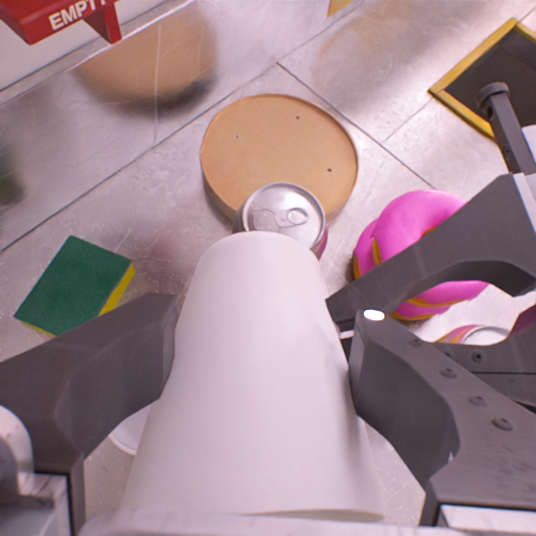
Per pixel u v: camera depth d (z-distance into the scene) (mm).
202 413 129
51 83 313
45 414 84
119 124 393
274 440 120
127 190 431
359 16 568
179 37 375
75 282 365
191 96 443
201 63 420
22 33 185
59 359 102
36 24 185
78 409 102
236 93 495
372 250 379
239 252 166
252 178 432
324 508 111
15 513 66
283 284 157
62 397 91
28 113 316
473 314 422
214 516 52
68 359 102
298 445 120
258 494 111
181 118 455
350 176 446
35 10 184
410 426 114
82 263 372
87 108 354
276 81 508
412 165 484
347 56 537
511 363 149
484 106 198
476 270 172
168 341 138
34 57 309
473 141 507
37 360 101
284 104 473
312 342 145
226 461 118
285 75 514
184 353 147
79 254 375
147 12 347
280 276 159
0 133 310
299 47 534
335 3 524
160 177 441
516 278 167
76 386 100
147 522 51
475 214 167
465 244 164
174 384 142
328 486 115
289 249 170
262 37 464
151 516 51
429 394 107
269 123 460
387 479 356
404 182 473
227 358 137
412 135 500
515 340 152
